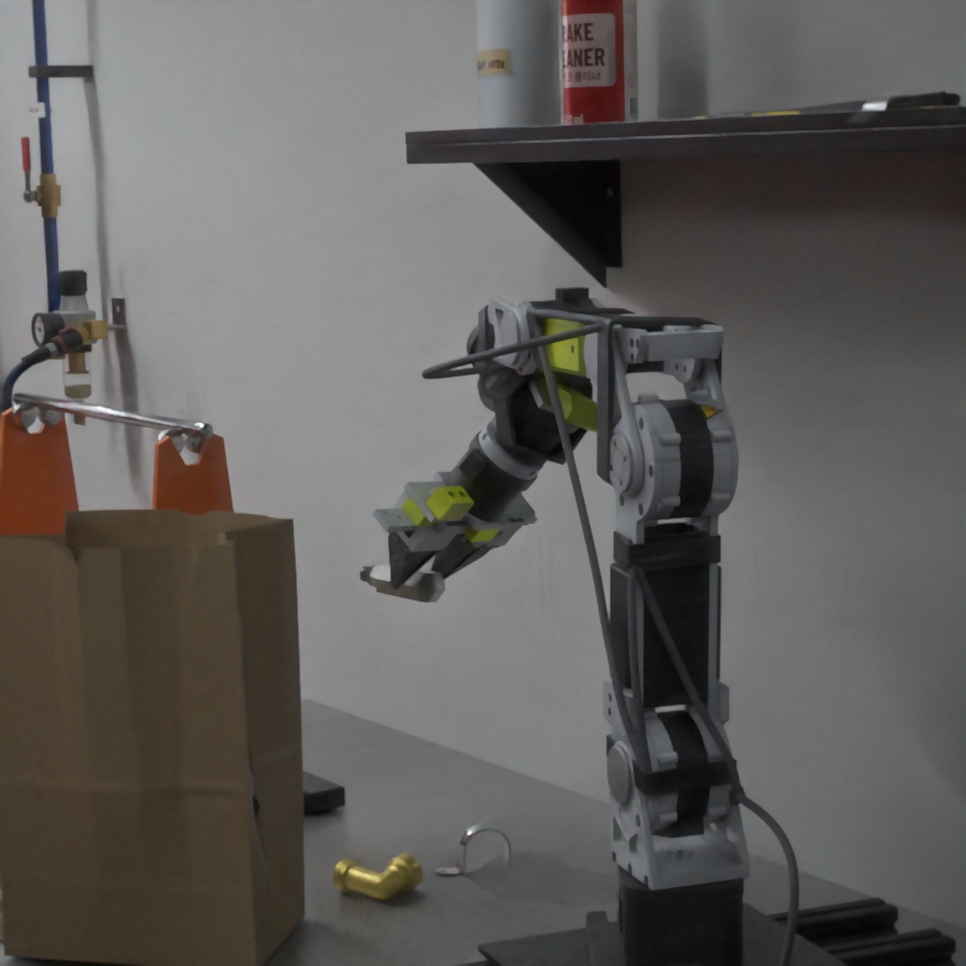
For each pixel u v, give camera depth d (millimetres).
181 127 2803
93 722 1748
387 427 2484
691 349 1575
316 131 2542
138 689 1739
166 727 1749
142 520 1883
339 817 2189
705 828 1679
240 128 2683
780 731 2003
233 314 2743
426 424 2420
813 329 1916
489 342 1852
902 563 1859
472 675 2396
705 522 1619
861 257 1861
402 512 1858
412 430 2443
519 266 2252
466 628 2396
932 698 1846
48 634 1757
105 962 1796
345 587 2592
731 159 1979
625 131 1826
